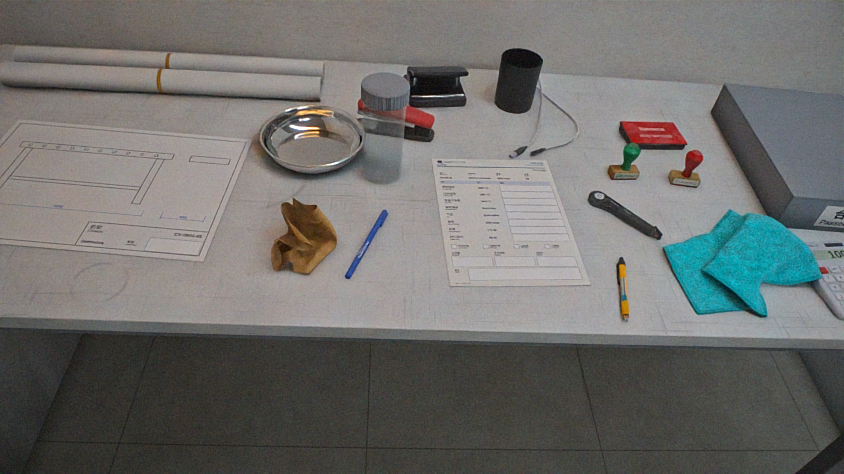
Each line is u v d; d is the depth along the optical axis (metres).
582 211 1.016
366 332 0.821
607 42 1.297
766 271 0.882
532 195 1.033
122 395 1.557
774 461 1.569
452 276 0.889
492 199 1.018
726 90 1.214
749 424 1.642
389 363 1.691
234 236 0.913
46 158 1.002
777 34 1.291
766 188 1.055
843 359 1.644
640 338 0.848
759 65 1.343
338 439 1.522
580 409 1.636
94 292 0.818
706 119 1.253
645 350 1.792
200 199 0.962
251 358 1.667
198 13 1.228
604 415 1.628
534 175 1.072
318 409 1.575
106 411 1.522
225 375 1.623
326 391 1.614
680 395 1.691
